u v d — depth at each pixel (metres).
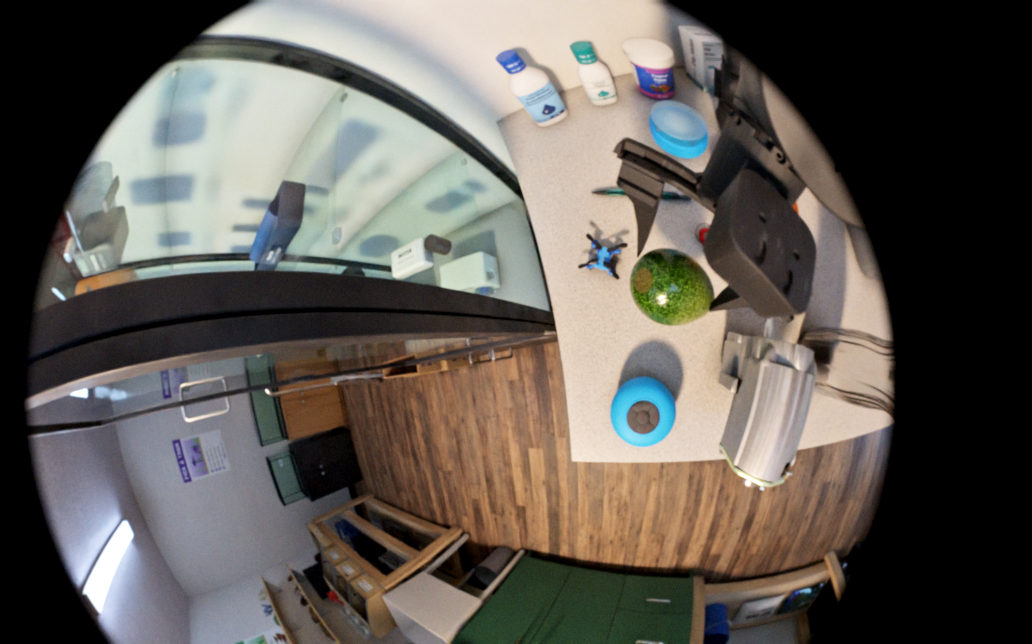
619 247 0.249
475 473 1.694
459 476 1.796
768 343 0.100
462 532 1.896
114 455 0.753
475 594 1.709
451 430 1.764
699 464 0.820
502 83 0.218
